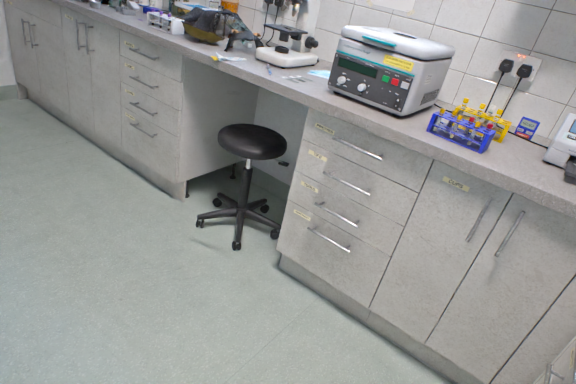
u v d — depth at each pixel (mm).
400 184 1348
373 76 1343
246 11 2216
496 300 1267
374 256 1504
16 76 2955
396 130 1247
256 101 2374
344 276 1627
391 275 1485
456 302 1357
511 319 1257
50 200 2060
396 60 1283
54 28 2388
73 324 1456
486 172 1123
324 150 1485
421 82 1313
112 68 2150
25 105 2995
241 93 2231
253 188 2563
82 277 1657
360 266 1560
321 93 1453
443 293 1376
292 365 1485
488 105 1587
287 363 1488
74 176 2294
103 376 1309
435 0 1622
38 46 2588
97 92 2324
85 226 1937
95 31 2135
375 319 1686
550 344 1207
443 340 1438
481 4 1529
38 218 1921
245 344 1527
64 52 2410
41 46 2563
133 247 1875
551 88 1480
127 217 2061
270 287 1820
